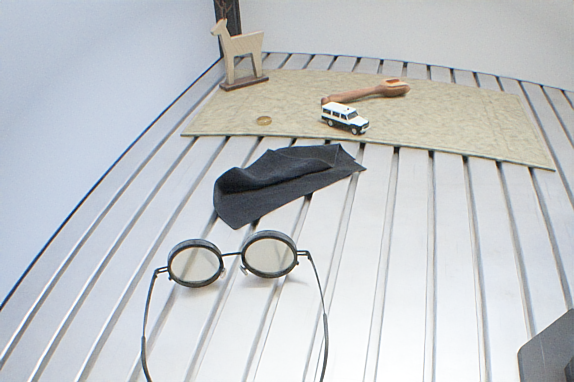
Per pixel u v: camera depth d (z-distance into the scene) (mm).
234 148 566
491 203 506
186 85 698
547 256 455
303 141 578
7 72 337
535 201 516
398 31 751
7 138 360
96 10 428
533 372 355
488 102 686
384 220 478
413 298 410
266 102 649
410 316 398
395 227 470
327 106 577
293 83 699
